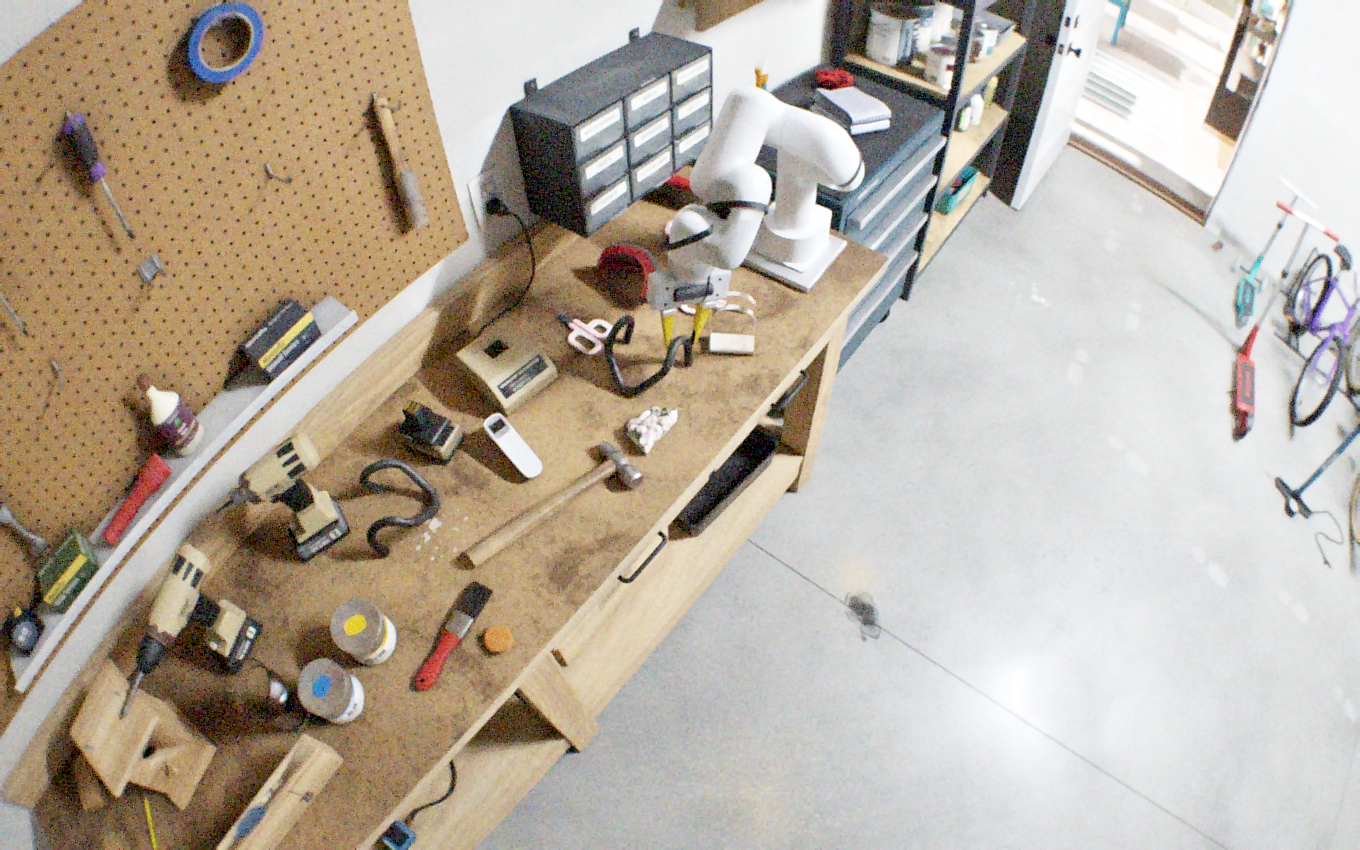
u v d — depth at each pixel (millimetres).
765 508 1999
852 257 1480
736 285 1437
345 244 1046
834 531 2126
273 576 1109
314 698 918
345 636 974
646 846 1644
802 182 1291
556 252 1501
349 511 1178
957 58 1740
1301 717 1579
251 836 778
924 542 2091
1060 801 1610
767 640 1951
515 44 1105
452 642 1034
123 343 763
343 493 1199
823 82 1827
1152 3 5869
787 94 1831
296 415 1176
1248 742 1584
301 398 1167
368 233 1075
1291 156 2274
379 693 999
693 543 1893
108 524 841
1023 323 2578
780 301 1409
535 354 1275
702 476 1217
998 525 2108
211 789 887
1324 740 1502
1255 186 2592
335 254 1040
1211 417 2308
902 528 2121
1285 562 1923
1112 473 2189
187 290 825
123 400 804
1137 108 3805
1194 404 2345
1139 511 2100
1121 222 2988
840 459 2263
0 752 731
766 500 1955
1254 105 2302
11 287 548
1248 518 2044
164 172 689
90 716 755
